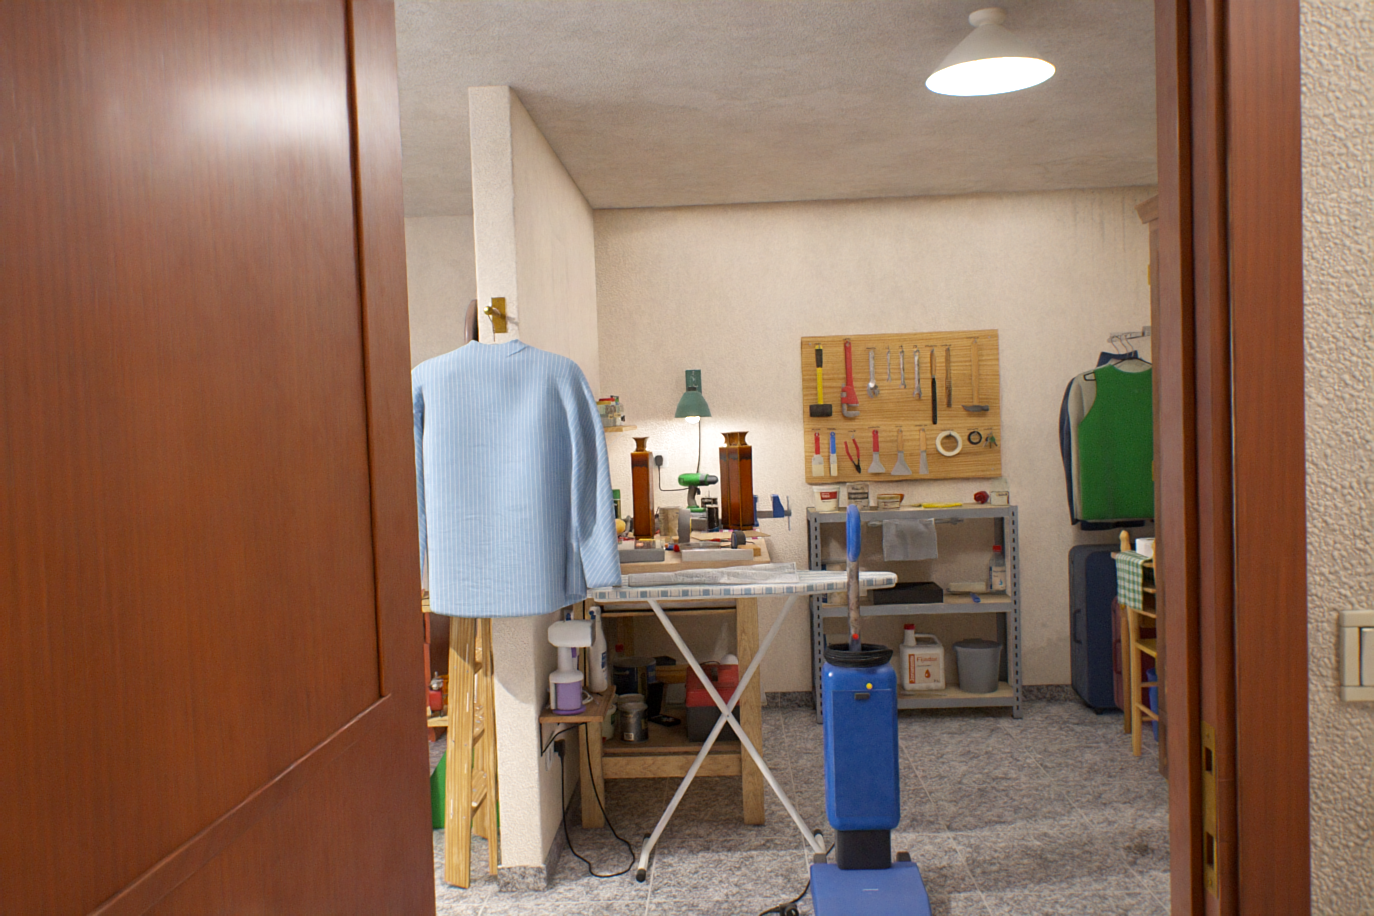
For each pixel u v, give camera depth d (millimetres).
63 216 540
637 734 3944
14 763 493
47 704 516
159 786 607
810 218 5213
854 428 5218
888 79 3331
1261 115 1022
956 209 5187
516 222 3279
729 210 5225
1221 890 1066
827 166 4496
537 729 3338
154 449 613
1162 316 1157
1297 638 1041
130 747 581
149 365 611
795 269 5226
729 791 4166
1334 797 1059
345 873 862
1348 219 1035
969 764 4378
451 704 3357
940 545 5257
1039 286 5189
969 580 5260
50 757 517
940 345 5187
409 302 5298
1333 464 1045
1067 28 2933
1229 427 1046
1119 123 3966
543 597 3183
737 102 3520
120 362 584
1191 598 1093
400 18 2686
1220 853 1064
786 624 5300
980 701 4985
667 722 4155
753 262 5232
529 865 3347
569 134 3841
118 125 589
